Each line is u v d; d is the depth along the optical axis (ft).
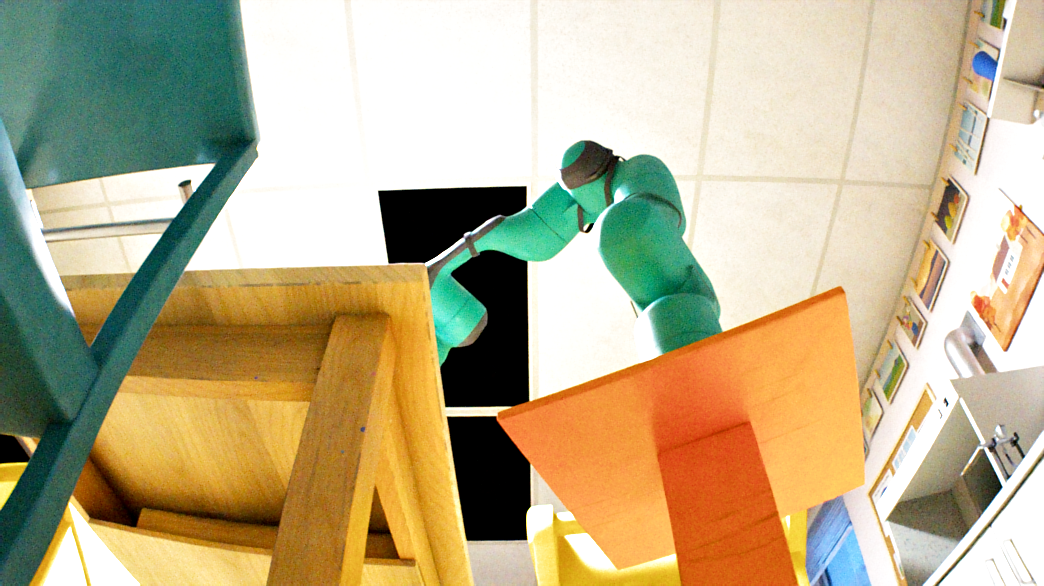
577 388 1.961
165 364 2.095
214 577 2.881
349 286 2.194
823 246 8.503
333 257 8.402
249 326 2.276
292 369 2.099
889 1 6.387
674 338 2.477
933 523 6.024
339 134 7.379
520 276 8.687
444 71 6.989
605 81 7.114
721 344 1.849
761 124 7.435
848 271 8.777
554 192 4.162
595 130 7.472
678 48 6.880
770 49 6.861
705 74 7.065
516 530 12.306
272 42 6.634
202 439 2.683
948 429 5.606
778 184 7.928
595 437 2.070
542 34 6.773
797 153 7.665
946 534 5.863
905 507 6.280
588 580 5.750
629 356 9.581
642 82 7.125
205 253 8.280
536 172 7.773
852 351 1.894
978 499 5.780
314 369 2.101
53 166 1.841
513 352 9.479
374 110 7.226
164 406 2.555
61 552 5.043
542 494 11.564
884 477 9.204
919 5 6.371
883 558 8.897
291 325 2.285
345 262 8.455
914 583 5.433
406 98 7.159
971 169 6.849
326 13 6.492
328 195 7.855
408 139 7.464
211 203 1.592
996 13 5.740
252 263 8.410
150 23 1.595
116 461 2.829
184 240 1.438
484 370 9.677
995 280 6.465
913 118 7.319
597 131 7.480
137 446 2.739
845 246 8.517
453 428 10.432
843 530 10.439
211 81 1.737
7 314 0.775
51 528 0.803
